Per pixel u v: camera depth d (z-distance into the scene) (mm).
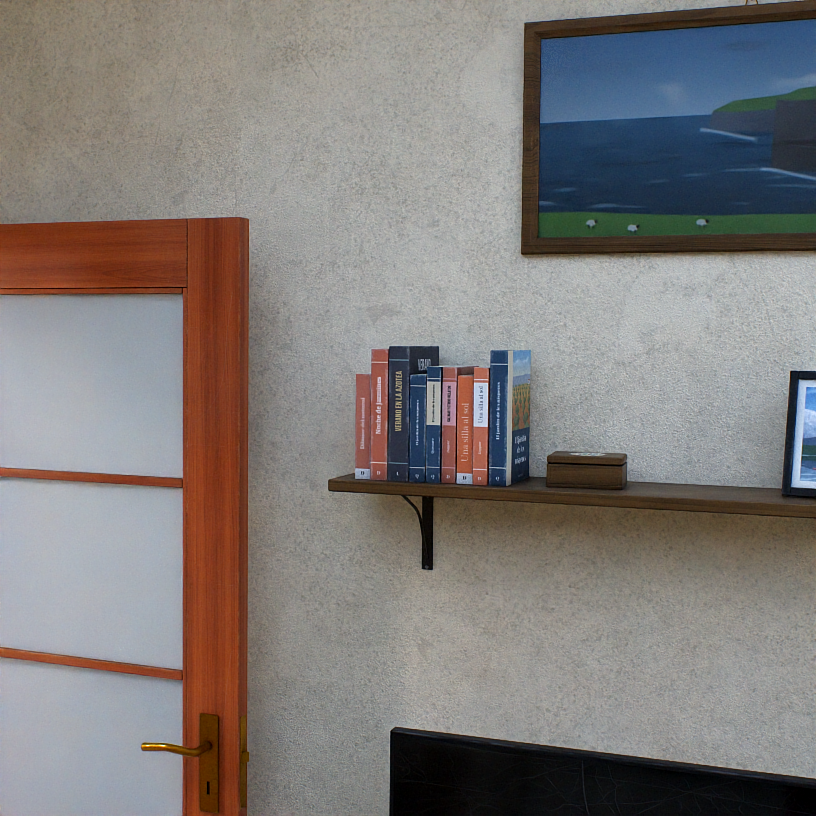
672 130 2221
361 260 2445
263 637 2558
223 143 2536
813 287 2158
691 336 2234
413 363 2245
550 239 2301
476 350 2373
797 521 2186
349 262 2453
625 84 2246
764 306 2188
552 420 2328
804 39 2138
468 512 2393
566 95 2283
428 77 2380
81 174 2655
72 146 2659
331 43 2445
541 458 2339
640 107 2239
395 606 2455
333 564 2496
